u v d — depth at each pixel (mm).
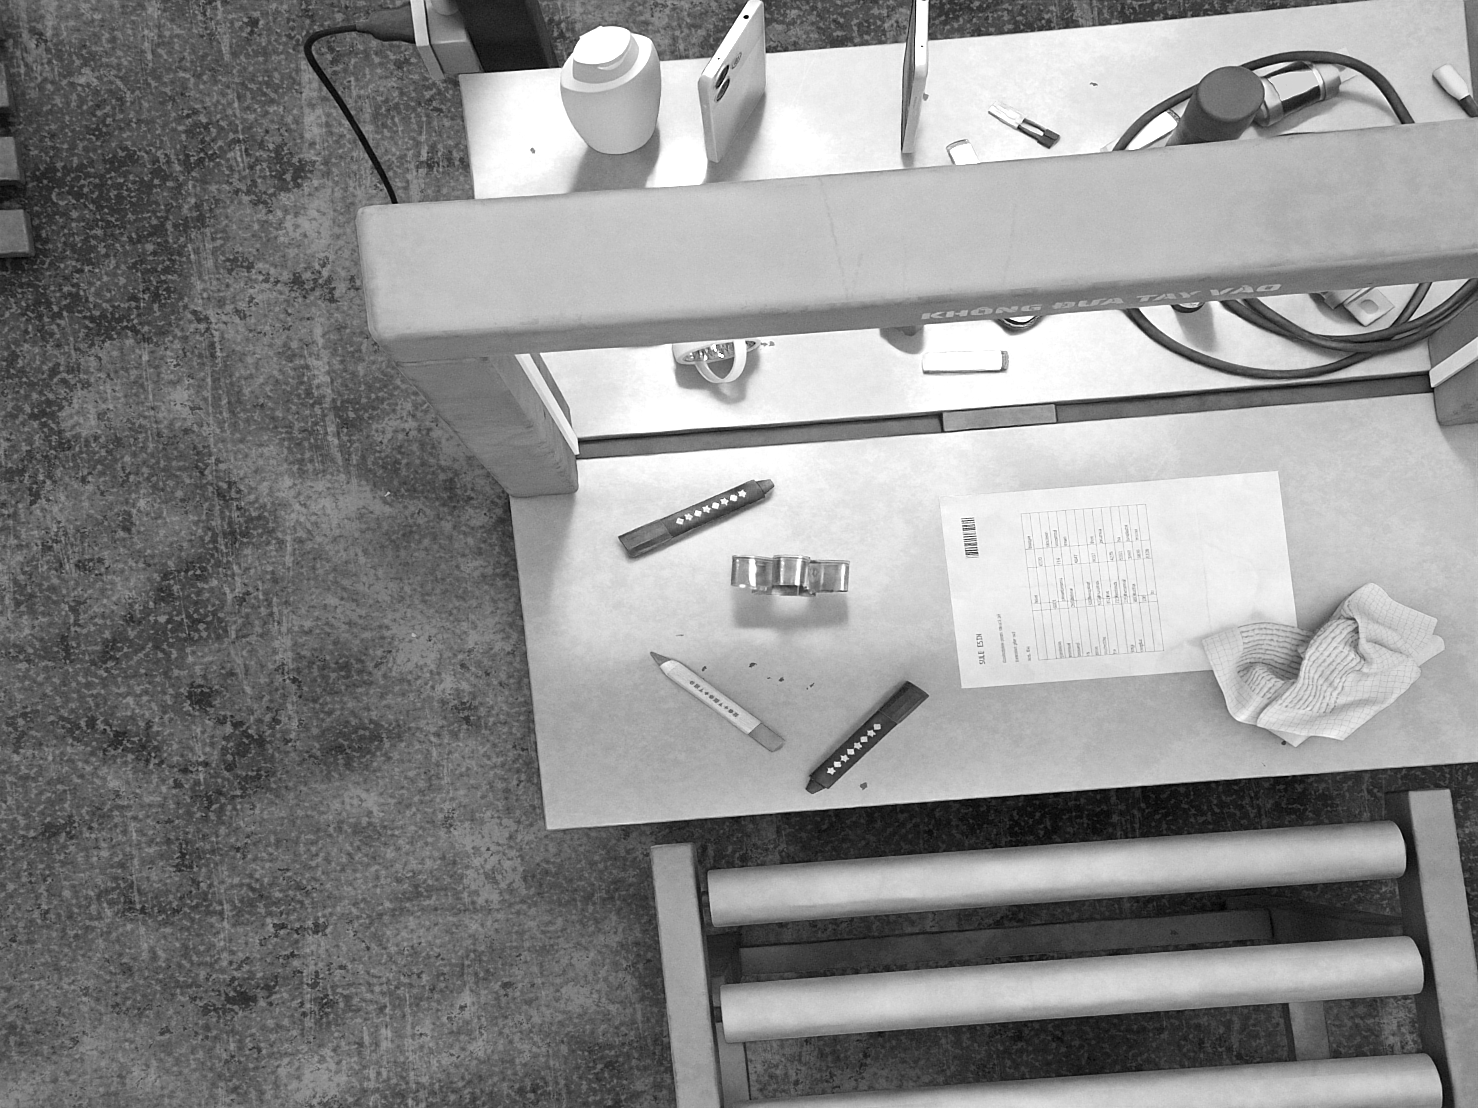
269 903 2264
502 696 2278
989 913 2264
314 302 2305
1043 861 1572
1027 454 1588
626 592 1582
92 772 2273
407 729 2276
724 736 1575
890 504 1586
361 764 2274
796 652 1579
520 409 1265
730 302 1068
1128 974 1566
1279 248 1070
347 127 2317
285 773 2273
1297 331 1578
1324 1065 1573
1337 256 1070
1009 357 1593
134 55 2321
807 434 1601
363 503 2292
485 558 2288
